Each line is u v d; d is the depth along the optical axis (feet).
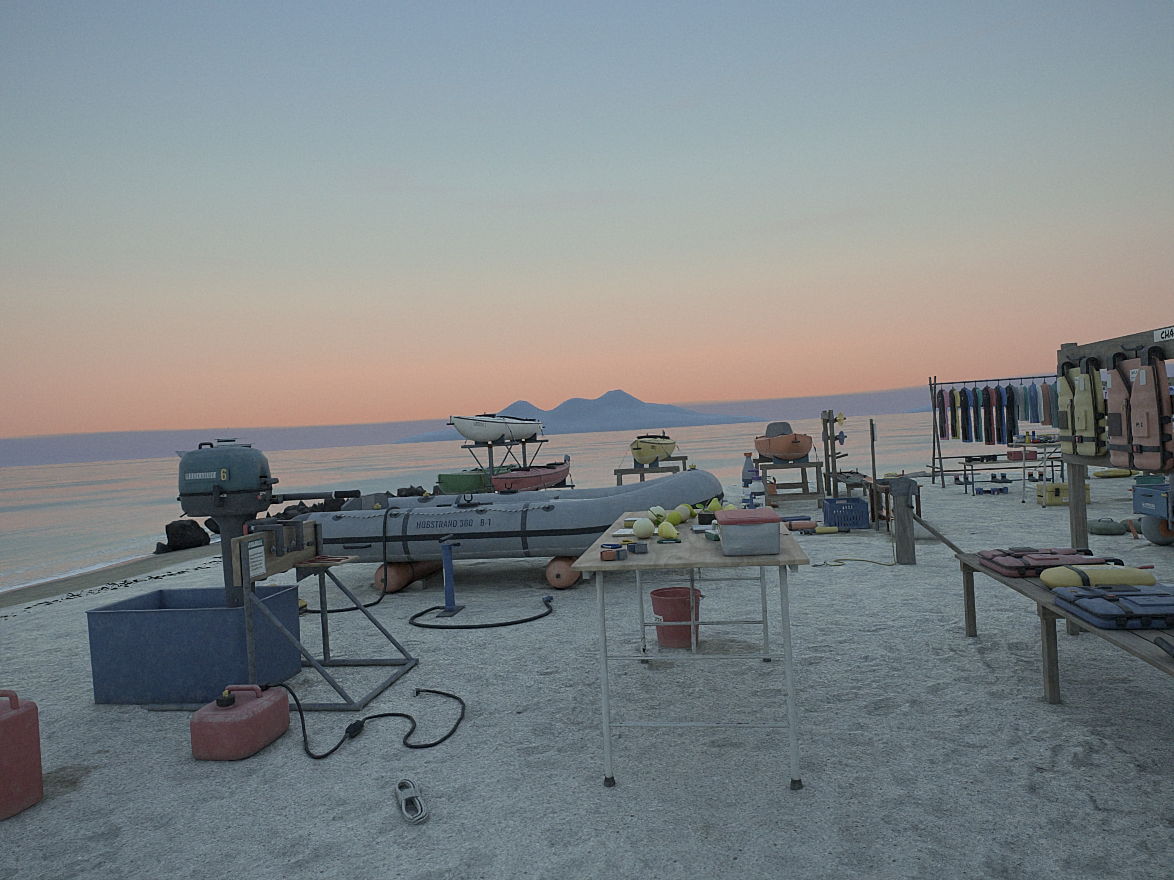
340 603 19.655
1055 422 40.390
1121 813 7.451
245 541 11.993
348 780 9.219
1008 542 22.693
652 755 9.410
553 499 23.487
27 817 8.753
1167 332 10.242
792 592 17.827
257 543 12.299
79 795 9.250
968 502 32.995
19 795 8.851
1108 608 8.793
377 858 7.443
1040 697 10.522
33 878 7.454
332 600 20.102
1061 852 6.863
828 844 7.216
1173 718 9.579
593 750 9.662
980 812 7.625
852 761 8.920
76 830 8.374
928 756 8.932
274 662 13.007
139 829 8.312
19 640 17.654
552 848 7.435
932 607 15.703
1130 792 7.839
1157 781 8.031
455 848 7.540
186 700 12.365
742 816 7.824
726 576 20.154
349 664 13.995
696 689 11.668
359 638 15.973
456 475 33.025
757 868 6.897
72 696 13.184
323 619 14.056
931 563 20.249
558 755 9.575
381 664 13.898
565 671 12.934
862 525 27.050
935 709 10.326
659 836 7.536
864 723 9.999
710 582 19.511
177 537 44.524
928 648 13.002
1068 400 12.676
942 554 21.424
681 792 8.415
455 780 9.045
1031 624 14.060
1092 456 12.108
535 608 17.765
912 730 9.689
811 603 16.658
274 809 8.588
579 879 6.892
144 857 7.722
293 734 10.814
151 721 11.696
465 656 14.183
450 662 13.858
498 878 6.984
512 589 20.130
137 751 10.531
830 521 27.258
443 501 24.141
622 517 12.706
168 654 12.392
